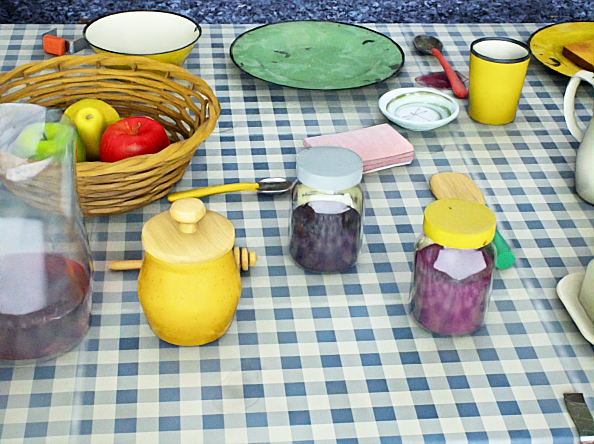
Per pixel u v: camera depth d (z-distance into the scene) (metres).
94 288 0.995
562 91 1.398
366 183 1.178
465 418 0.864
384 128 1.239
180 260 0.874
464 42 1.526
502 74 1.265
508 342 0.949
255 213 1.117
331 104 1.342
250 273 1.025
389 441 0.839
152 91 1.233
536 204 1.152
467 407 0.875
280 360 0.917
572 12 3.741
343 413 0.864
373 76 1.369
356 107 1.337
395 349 0.936
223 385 0.888
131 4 3.647
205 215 0.923
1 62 1.414
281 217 1.112
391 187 1.173
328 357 0.923
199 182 1.167
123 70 1.237
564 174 1.211
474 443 0.843
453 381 0.902
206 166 1.198
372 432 0.847
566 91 1.185
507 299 1.003
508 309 0.990
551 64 1.420
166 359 0.913
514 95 1.288
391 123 1.303
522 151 1.254
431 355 0.930
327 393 0.884
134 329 0.946
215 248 0.883
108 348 0.923
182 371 0.901
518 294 1.011
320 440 0.837
